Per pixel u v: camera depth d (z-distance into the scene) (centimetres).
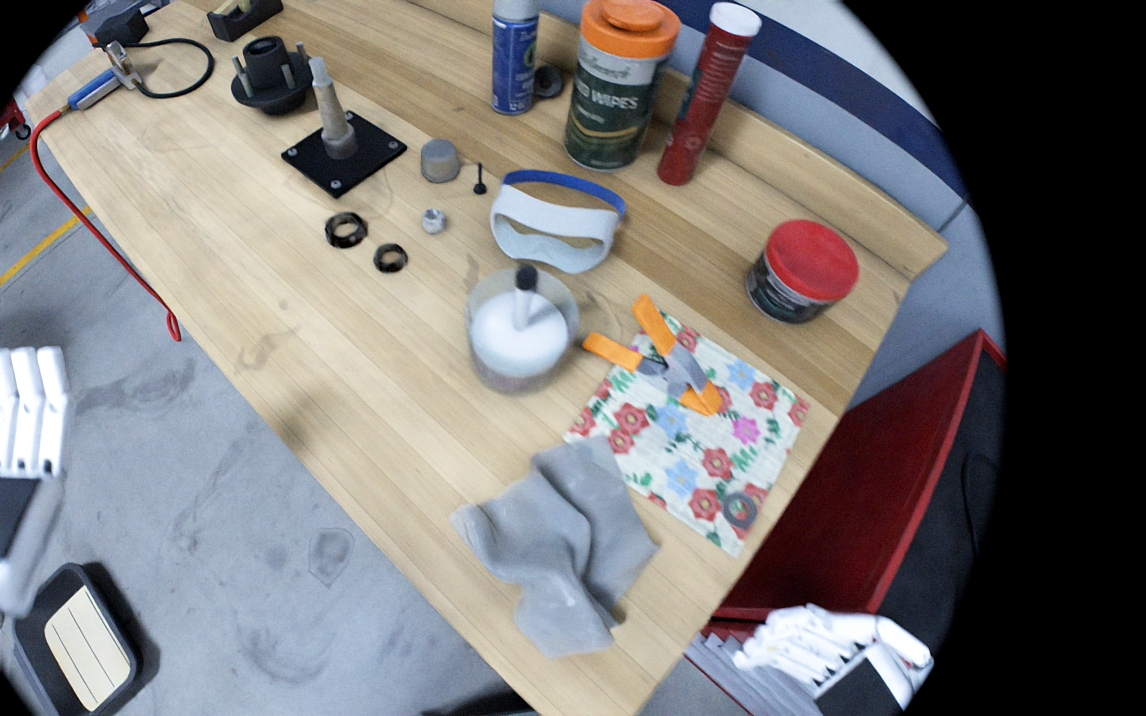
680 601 43.5
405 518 47.6
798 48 50.6
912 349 66.0
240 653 121.9
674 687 115.2
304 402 53.2
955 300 55.4
